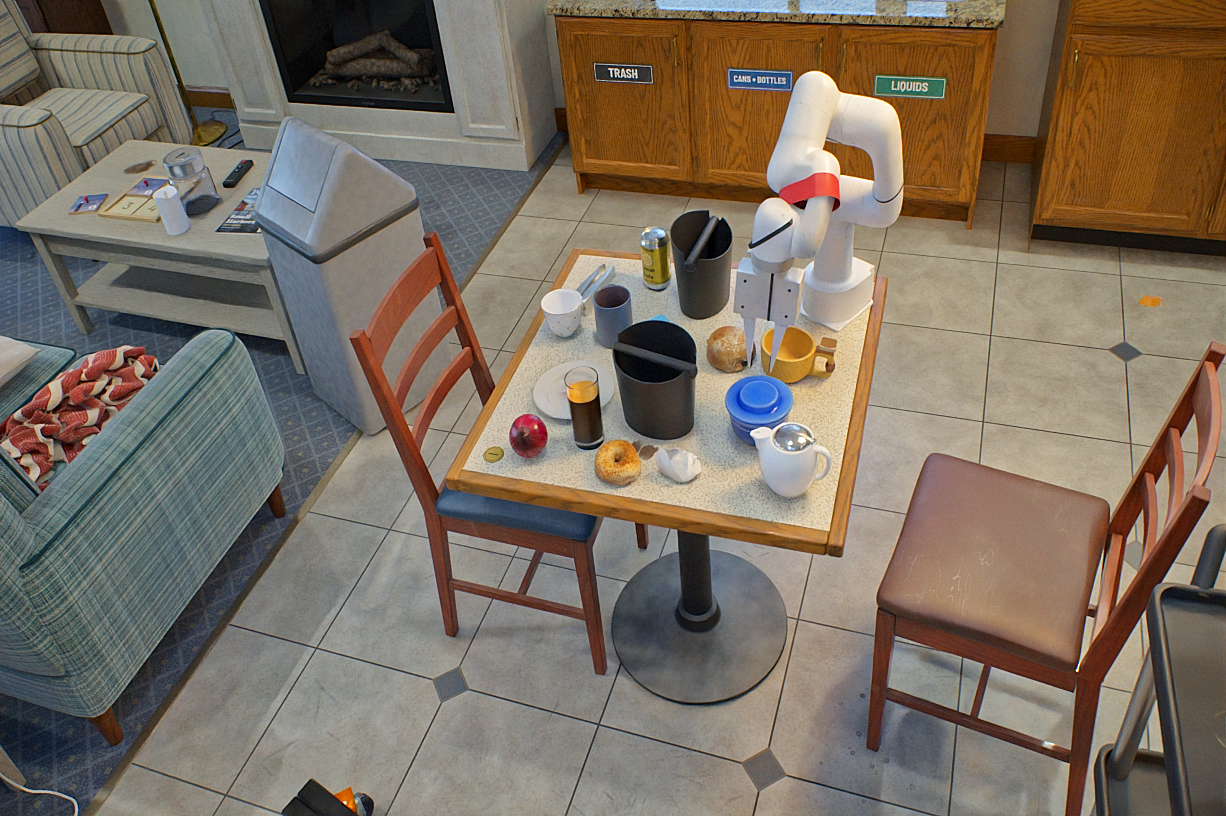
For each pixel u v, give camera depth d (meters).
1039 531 2.011
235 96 4.681
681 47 3.619
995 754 2.209
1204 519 2.615
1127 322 3.218
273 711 2.494
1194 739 1.247
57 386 2.576
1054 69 3.410
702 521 1.759
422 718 2.433
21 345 2.823
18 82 4.323
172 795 2.354
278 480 2.867
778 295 1.809
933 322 3.324
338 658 2.590
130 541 2.349
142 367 2.746
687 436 1.920
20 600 2.116
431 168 4.498
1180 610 1.383
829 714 2.323
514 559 2.770
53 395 2.560
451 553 2.811
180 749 2.443
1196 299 3.264
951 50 3.315
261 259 3.181
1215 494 2.671
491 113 4.259
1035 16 3.674
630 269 2.353
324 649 2.616
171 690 2.570
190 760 2.418
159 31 4.699
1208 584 1.375
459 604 2.676
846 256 2.052
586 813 2.212
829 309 2.097
